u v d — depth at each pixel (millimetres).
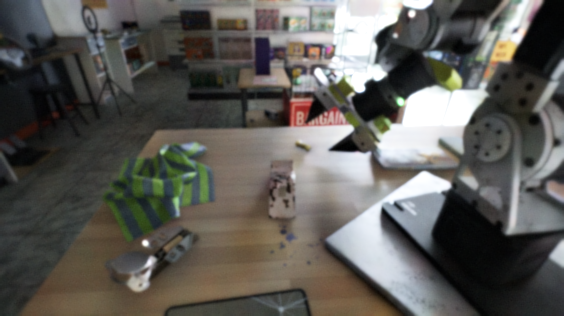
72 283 294
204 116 3107
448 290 275
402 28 374
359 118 459
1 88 2350
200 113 3189
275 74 2278
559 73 201
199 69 3696
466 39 323
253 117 2510
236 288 290
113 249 334
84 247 337
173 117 3072
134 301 277
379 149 517
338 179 471
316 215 391
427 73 384
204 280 298
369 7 1784
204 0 3196
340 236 338
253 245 342
